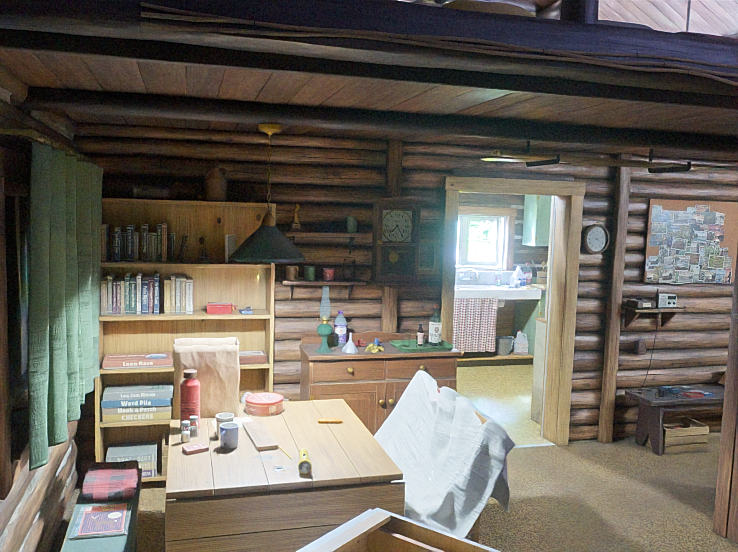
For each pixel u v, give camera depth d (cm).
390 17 196.1
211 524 242.0
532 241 806.4
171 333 431.8
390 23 196.3
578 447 515.3
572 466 475.9
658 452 503.3
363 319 472.2
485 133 338.5
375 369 430.9
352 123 319.6
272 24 186.3
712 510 410.9
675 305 521.3
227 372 323.5
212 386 322.4
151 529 365.4
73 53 190.2
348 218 446.0
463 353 793.4
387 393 433.1
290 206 447.9
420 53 201.3
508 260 826.6
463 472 286.9
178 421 317.6
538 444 518.8
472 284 813.1
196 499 241.4
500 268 830.9
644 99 240.6
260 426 307.9
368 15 194.3
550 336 526.5
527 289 771.6
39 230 228.3
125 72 248.0
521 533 373.8
